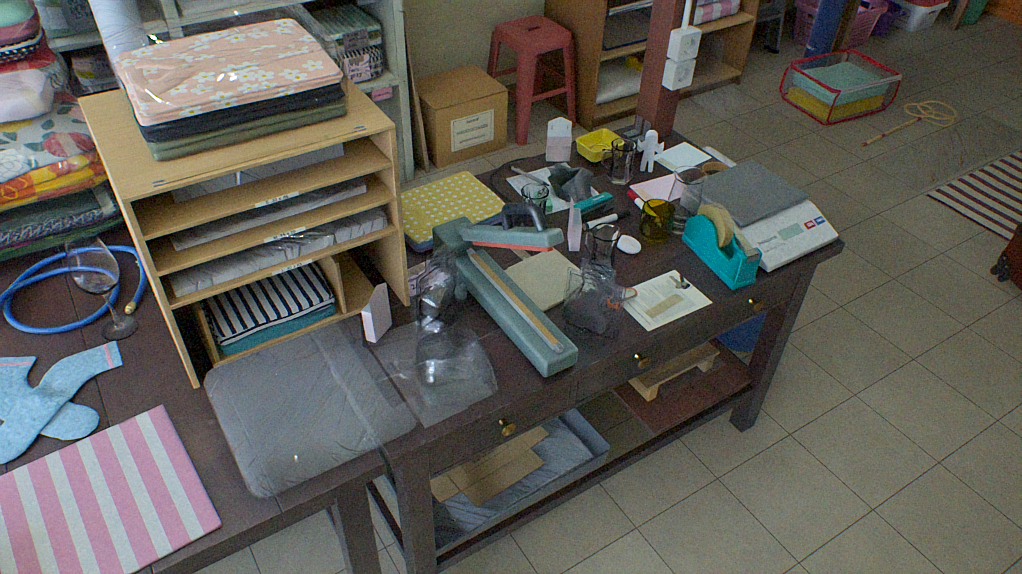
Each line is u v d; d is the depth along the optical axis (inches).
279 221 52.42
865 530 79.59
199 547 46.04
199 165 46.80
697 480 83.75
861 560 77.01
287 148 48.36
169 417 53.38
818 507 81.54
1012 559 77.49
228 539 46.64
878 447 87.71
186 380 55.97
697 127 142.54
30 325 59.86
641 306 63.16
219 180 49.46
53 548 45.61
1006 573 76.32
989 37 177.56
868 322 103.51
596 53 130.16
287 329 58.98
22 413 52.44
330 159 53.09
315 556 75.94
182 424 52.95
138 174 45.90
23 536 46.12
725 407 82.18
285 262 53.69
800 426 89.75
